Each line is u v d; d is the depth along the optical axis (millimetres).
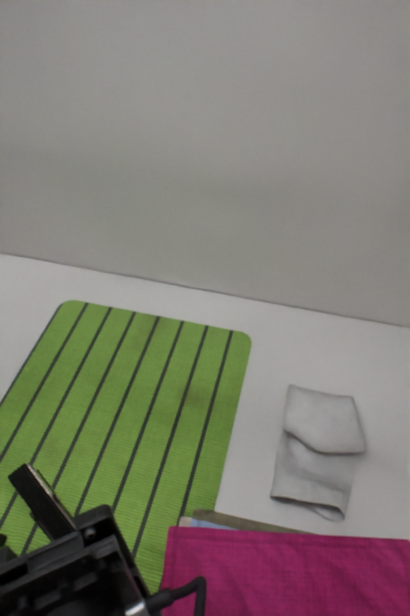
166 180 627
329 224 623
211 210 649
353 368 688
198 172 606
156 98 543
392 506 564
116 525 269
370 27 441
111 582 252
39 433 608
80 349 694
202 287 777
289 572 512
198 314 746
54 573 241
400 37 442
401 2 421
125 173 634
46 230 756
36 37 519
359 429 581
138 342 704
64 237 759
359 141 528
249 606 491
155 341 706
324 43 460
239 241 680
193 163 598
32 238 779
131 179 639
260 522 547
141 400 642
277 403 648
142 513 548
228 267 727
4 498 555
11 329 718
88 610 244
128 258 763
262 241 671
